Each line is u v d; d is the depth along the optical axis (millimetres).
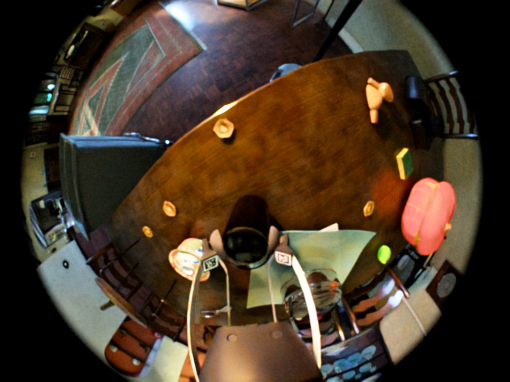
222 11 680
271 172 288
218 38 798
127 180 620
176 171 303
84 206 302
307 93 244
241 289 381
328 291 194
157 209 332
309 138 266
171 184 311
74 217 307
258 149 279
